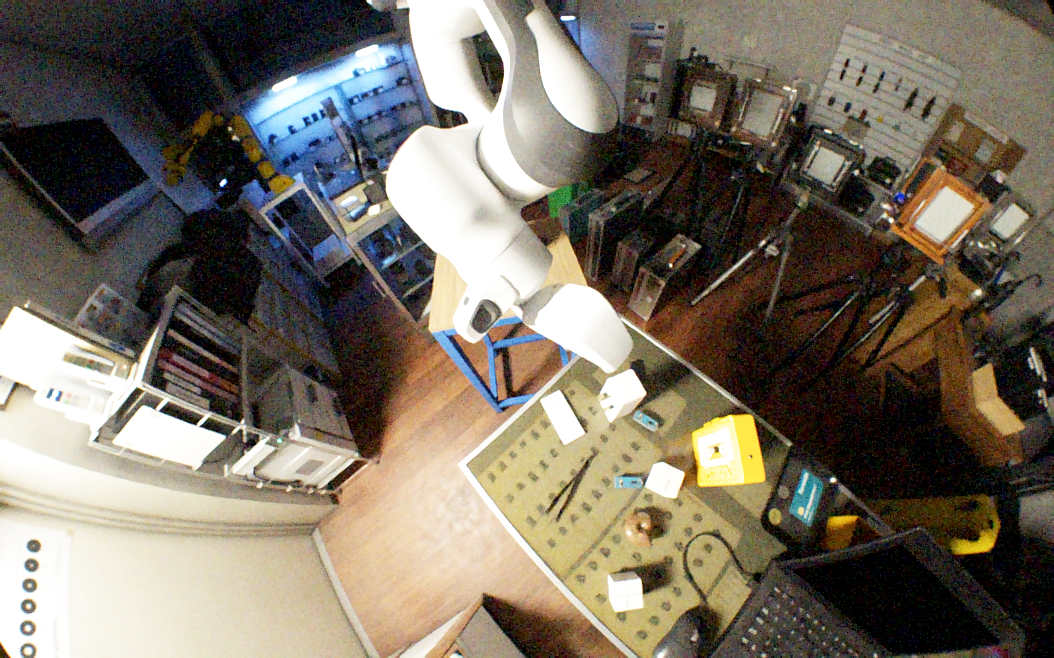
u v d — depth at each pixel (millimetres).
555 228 824
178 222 1012
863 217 1775
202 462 518
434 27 199
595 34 2980
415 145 180
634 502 343
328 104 1396
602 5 2568
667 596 253
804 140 1879
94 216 373
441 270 776
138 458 352
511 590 856
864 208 1699
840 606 142
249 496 672
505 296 237
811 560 181
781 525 263
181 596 296
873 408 926
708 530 295
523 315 303
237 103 1372
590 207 1865
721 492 323
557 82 135
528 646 703
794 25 1314
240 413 616
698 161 1244
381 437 1337
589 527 332
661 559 287
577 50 148
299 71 1576
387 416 1411
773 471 318
